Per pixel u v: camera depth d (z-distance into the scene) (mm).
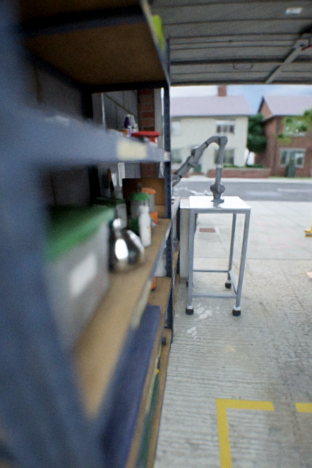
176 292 1936
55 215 469
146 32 612
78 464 218
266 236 3603
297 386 1154
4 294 145
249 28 1348
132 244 658
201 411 1054
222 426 982
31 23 528
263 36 1436
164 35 1444
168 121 1082
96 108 1237
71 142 208
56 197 905
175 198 1906
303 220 4548
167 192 1203
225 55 1740
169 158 1074
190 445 911
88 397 292
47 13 504
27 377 149
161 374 1163
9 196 134
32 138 155
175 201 1765
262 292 2066
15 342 139
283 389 1143
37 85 745
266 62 1780
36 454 155
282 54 1685
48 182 847
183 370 1291
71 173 1013
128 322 443
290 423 975
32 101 727
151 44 682
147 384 689
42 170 807
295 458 842
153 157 647
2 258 134
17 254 142
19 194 142
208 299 1989
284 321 1669
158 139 2267
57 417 189
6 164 130
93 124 1127
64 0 464
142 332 858
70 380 207
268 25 1307
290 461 833
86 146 239
